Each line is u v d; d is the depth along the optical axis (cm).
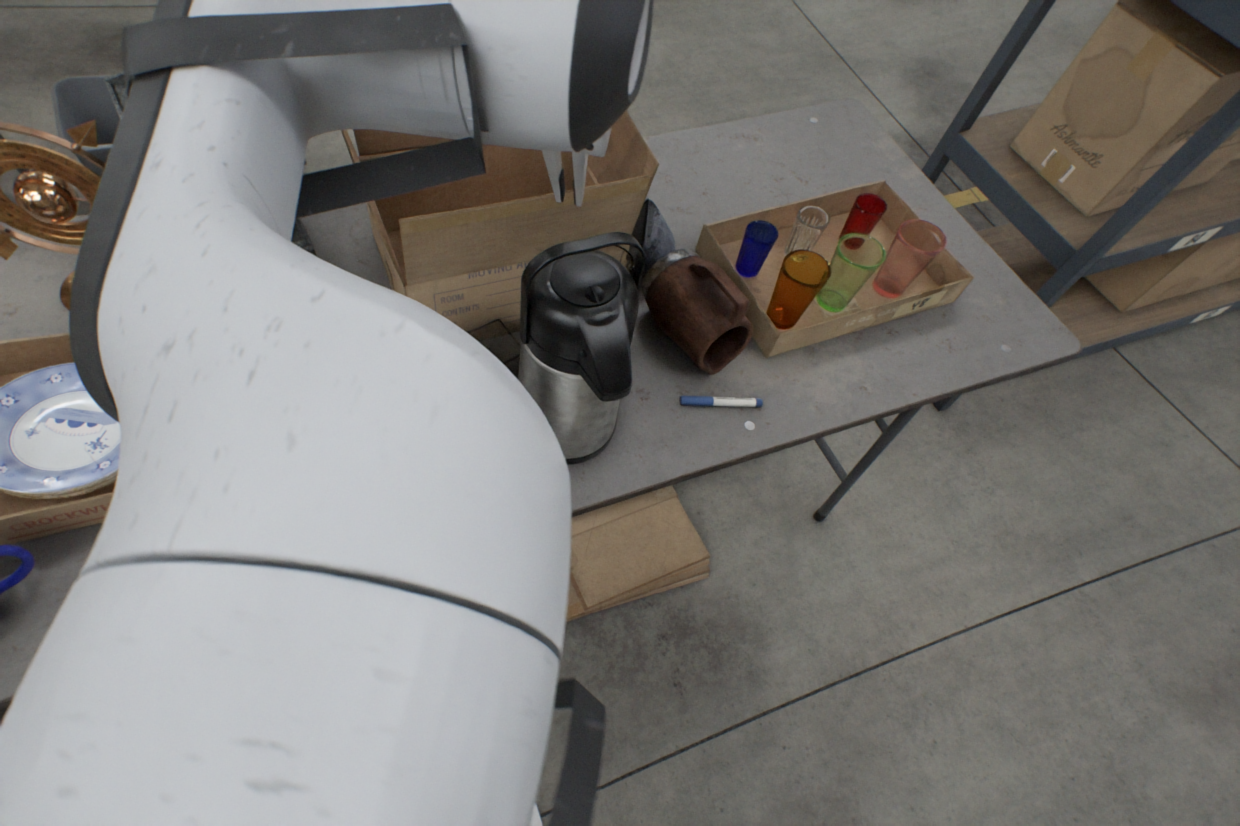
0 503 95.5
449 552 14.6
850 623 178.3
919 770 162.6
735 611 176.3
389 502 14.4
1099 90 165.0
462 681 14.0
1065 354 131.0
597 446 106.1
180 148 22.1
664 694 164.1
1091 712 174.3
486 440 16.3
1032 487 205.8
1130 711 175.7
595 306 83.2
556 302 82.9
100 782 12.0
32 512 89.4
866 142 158.0
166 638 12.9
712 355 120.3
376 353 16.4
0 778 12.8
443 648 13.9
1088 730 172.1
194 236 19.5
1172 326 230.0
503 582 15.4
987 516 199.1
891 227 143.0
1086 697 176.0
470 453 15.8
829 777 159.4
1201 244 203.8
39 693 13.4
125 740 12.2
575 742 17.4
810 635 175.4
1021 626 183.4
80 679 13.0
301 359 16.1
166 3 25.6
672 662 168.0
